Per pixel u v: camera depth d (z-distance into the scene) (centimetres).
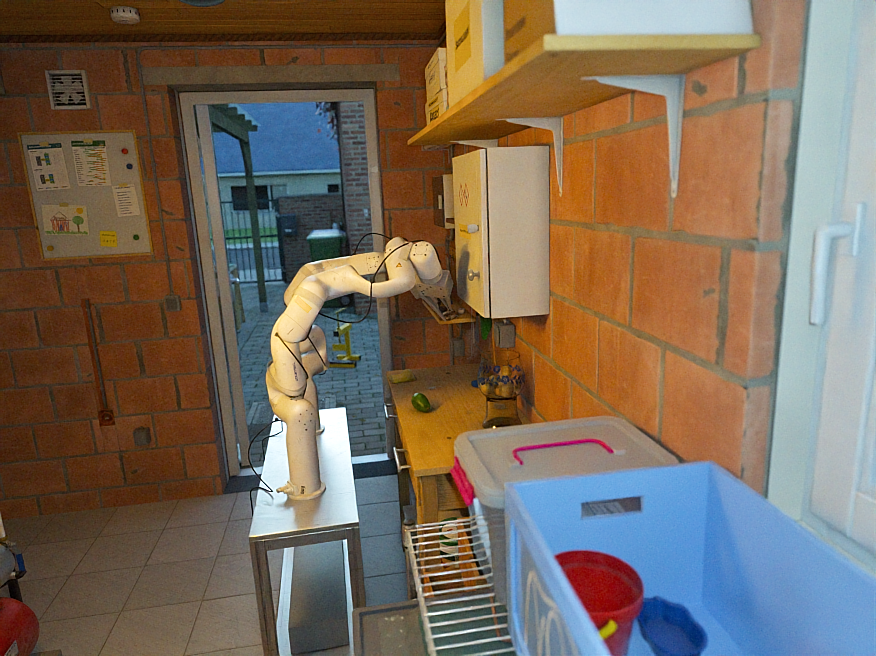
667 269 108.2
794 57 79.0
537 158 162.0
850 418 81.7
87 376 312.8
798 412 91.1
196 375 321.7
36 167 287.1
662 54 81.5
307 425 186.6
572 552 93.4
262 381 545.0
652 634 94.2
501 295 168.7
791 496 94.3
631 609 80.4
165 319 312.9
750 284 86.1
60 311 303.8
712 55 83.6
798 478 93.8
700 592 100.5
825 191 83.8
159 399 321.3
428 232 325.0
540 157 162.0
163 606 246.8
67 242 296.5
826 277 78.7
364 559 272.5
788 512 94.9
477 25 113.1
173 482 332.4
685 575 99.3
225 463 351.1
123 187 295.1
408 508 267.5
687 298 102.6
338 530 175.6
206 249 330.3
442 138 197.8
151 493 331.5
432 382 243.8
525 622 88.5
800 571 76.6
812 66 79.6
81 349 309.4
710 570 97.3
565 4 76.4
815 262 78.6
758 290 85.5
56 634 233.4
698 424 102.1
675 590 99.6
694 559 98.8
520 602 90.7
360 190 792.9
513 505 87.5
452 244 313.6
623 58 83.0
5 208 289.7
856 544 84.9
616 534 95.6
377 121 317.7
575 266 150.4
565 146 150.7
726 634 93.8
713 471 94.3
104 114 287.8
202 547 287.6
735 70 86.0
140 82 285.6
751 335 87.0
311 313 170.6
